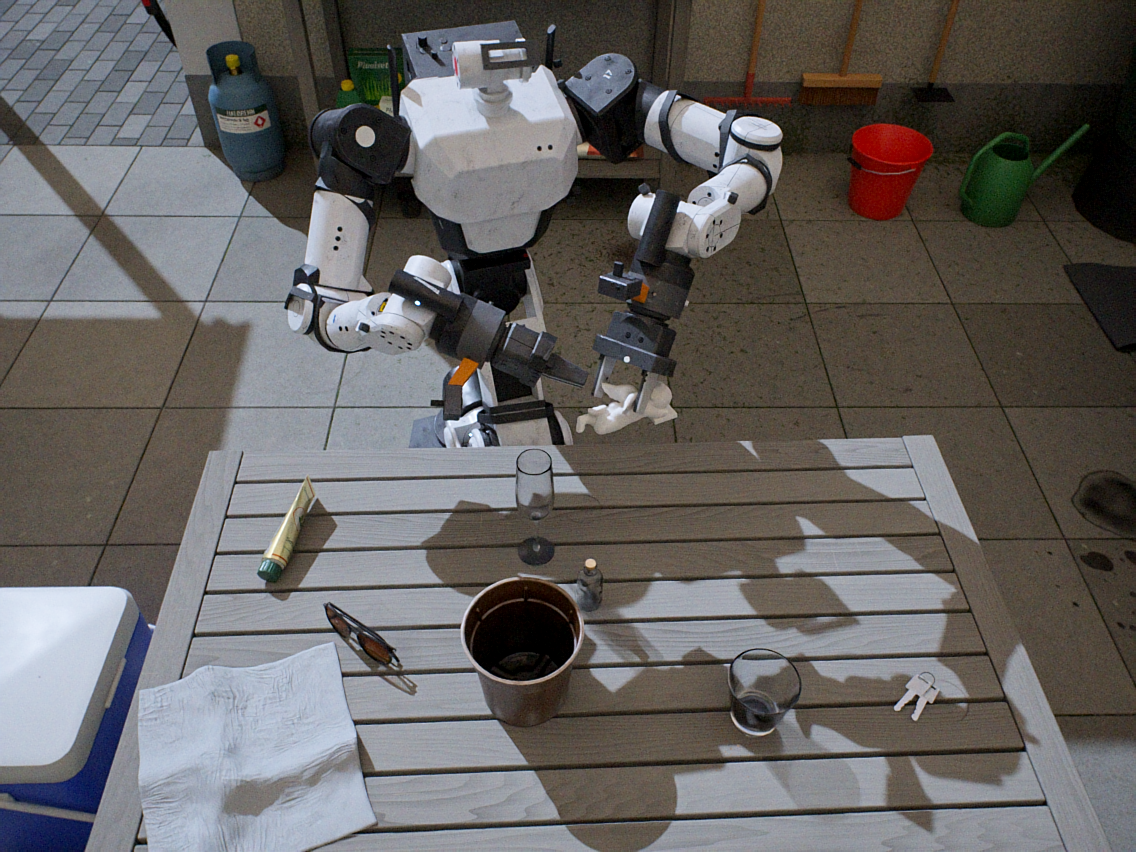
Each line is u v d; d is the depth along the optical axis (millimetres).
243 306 3117
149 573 2369
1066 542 2510
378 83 3409
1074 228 3552
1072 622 2331
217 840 1184
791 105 3756
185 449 2665
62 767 1610
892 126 3543
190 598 1451
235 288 3182
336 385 2864
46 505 2514
